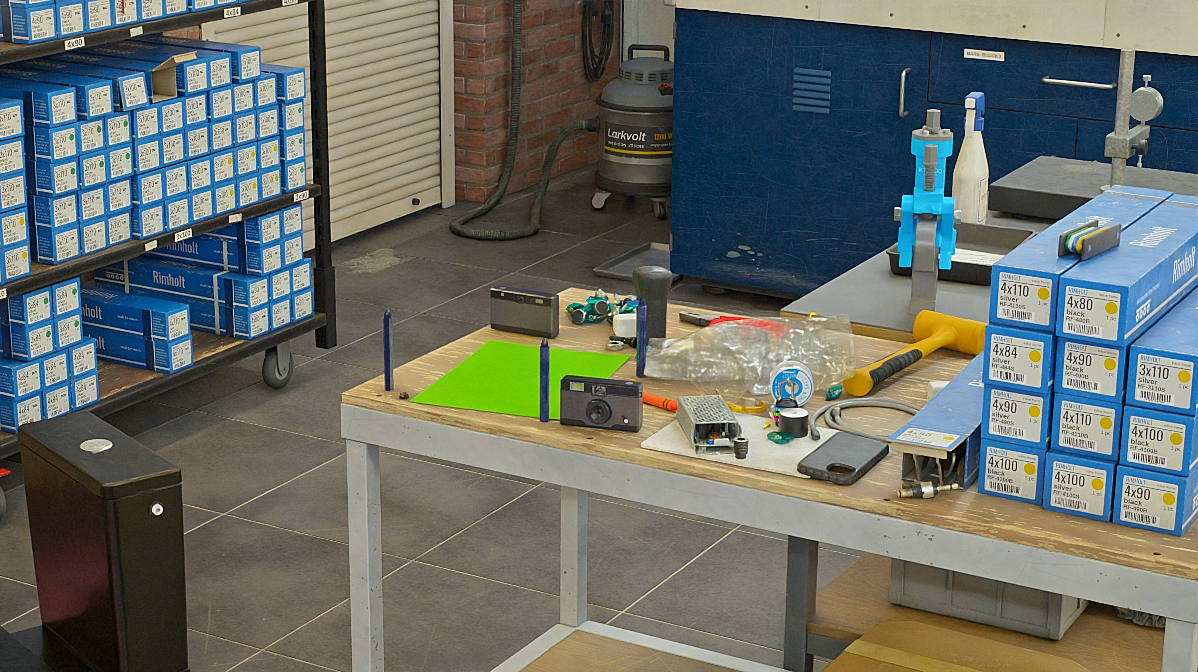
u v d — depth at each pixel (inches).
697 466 110.99
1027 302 103.88
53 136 183.07
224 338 211.53
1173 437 101.63
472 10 288.22
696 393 122.09
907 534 105.79
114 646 122.74
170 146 196.18
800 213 242.06
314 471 197.00
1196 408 101.04
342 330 238.69
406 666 158.83
